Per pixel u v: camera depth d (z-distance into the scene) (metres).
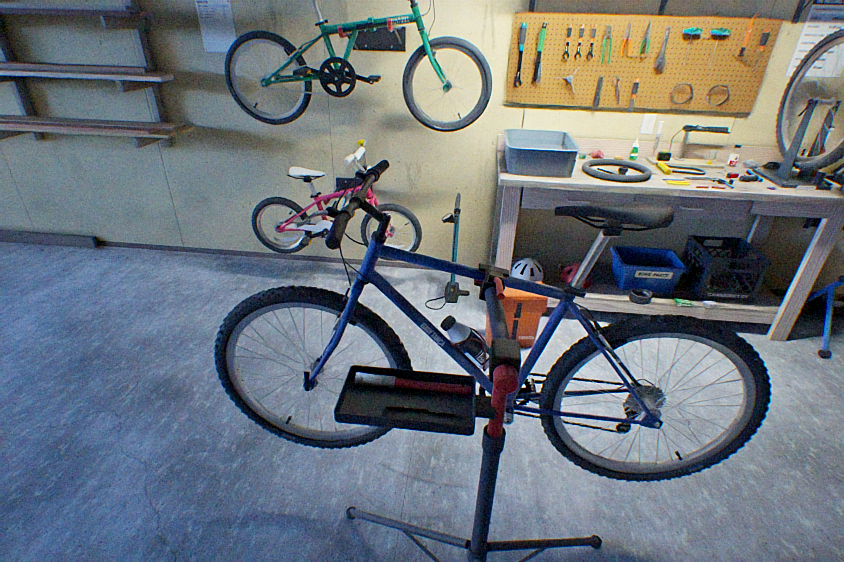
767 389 1.329
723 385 2.407
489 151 2.970
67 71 2.764
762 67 2.562
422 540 1.654
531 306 2.475
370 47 2.748
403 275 3.356
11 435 2.018
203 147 3.169
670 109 2.714
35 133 3.201
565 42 2.608
